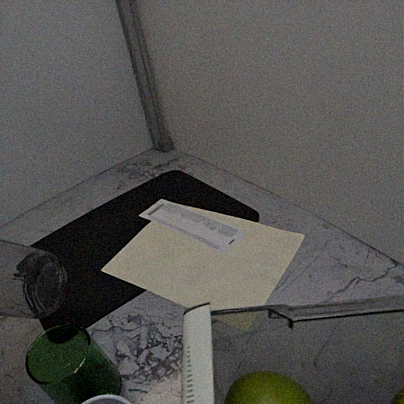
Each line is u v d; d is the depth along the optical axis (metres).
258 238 0.505
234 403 0.208
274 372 0.219
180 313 0.443
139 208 0.624
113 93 0.670
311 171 0.468
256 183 0.601
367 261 0.435
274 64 0.403
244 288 0.447
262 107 0.470
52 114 0.629
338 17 0.309
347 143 0.386
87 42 0.579
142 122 0.751
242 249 0.495
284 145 0.482
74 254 0.572
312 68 0.363
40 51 0.548
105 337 0.442
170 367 0.394
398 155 0.338
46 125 0.636
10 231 0.691
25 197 0.707
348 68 0.328
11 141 0.617
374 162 0.369
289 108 0.429
